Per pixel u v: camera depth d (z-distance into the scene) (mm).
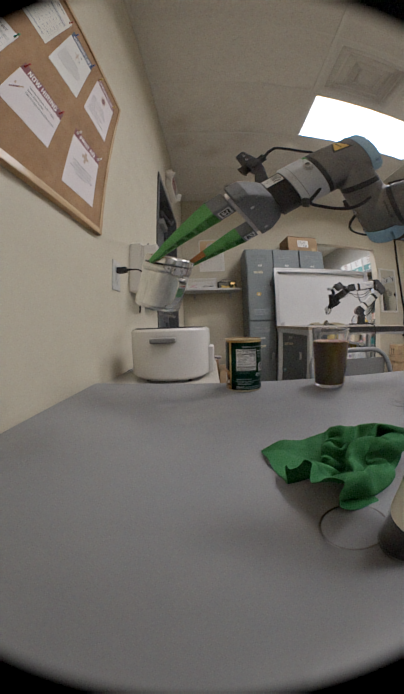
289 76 779
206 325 3041
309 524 132
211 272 2991
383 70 438
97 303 678
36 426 320
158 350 686
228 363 544
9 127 202
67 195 443
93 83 363
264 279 2562
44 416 367
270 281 2557
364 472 142
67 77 252
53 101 264
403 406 333
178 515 158
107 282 748
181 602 71
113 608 61
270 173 2200
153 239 1400
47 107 259
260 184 250
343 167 211
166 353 685
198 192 2701
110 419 374
